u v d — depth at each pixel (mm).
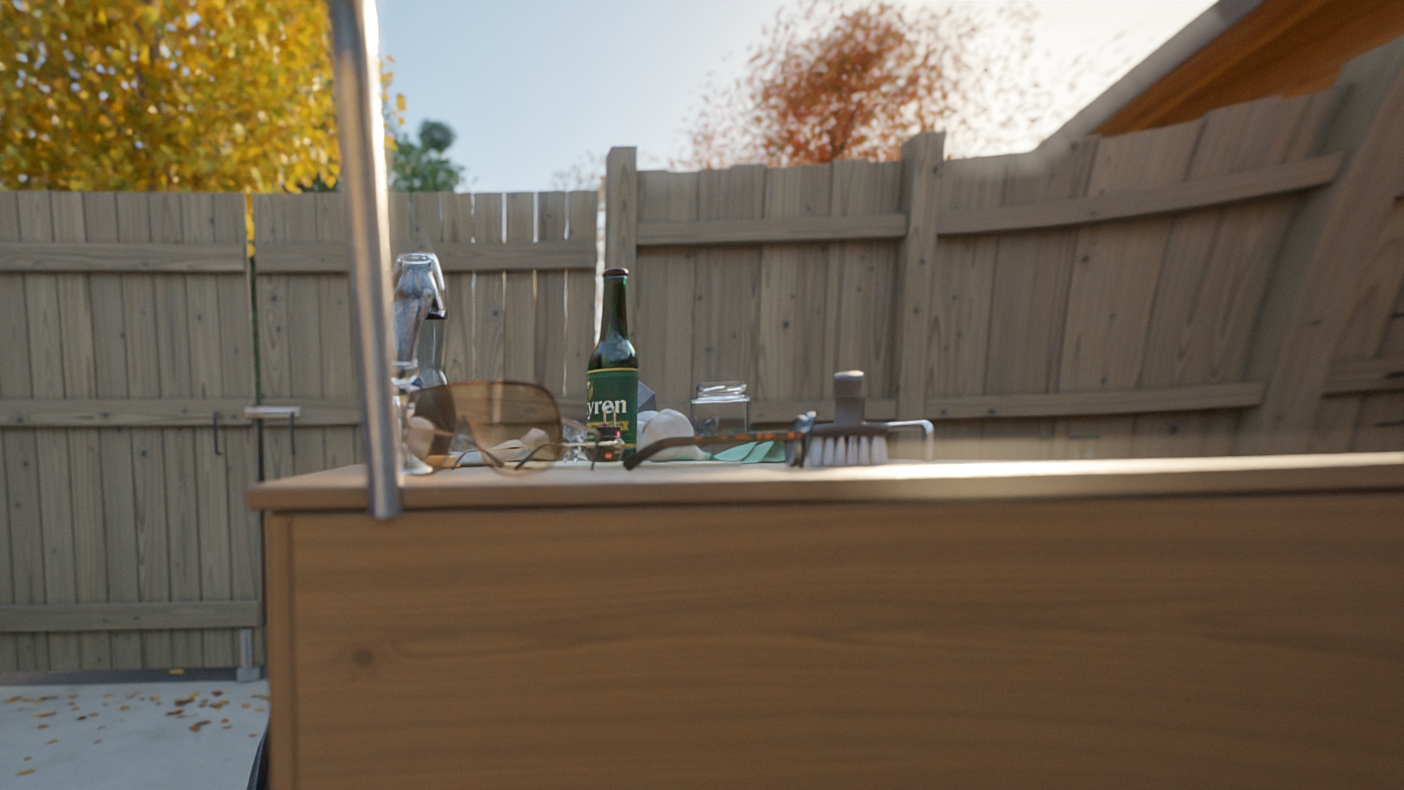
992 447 2621
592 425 903
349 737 440
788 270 2567
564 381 2618
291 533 428
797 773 457
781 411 2569
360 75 366
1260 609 462
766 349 2589
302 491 426
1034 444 2626
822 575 448
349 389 2618
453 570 435
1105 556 456
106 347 2603
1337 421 2644
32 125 5723
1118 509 454
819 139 10394
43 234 2571
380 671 438
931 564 451
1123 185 2554
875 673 455
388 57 6763
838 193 2547
